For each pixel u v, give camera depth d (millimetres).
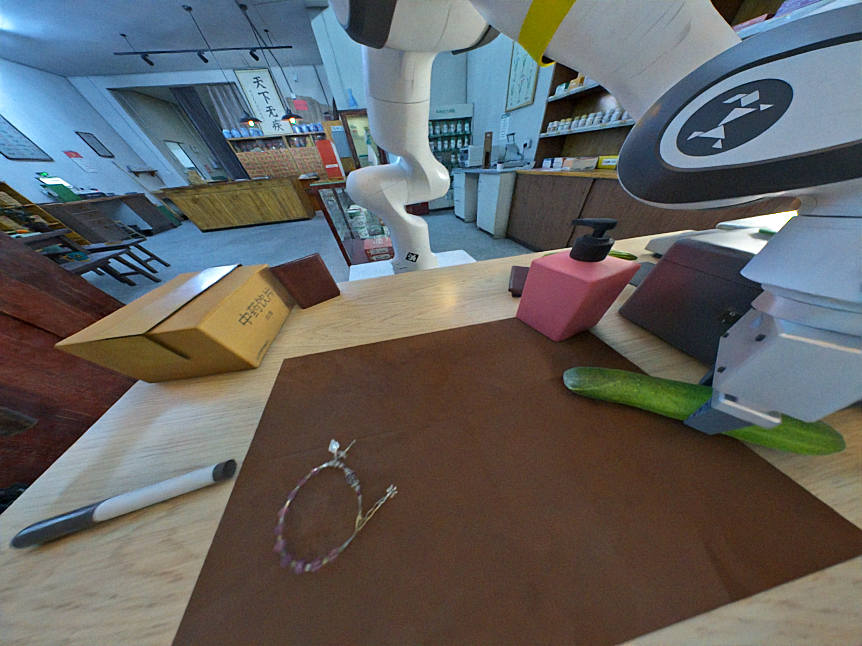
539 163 2145
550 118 1894
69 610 141
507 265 509
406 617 128
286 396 260
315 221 4529
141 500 175
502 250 2407
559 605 127
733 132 105
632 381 203
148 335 229
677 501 159
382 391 255
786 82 92
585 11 162
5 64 3594
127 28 3178
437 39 263
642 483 169
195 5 2878
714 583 129
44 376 565
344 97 3192
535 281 276
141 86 4608
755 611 121
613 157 1515
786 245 124
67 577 153
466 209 3323
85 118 4475
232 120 5274
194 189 3940
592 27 171
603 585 132
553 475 178
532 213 2134
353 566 146
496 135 3006
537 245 2195
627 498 163
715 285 221
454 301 402
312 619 130
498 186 2277
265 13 3143
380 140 421
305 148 5526
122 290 2325
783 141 97
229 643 126
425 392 250
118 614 138
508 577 137
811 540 140
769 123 98
